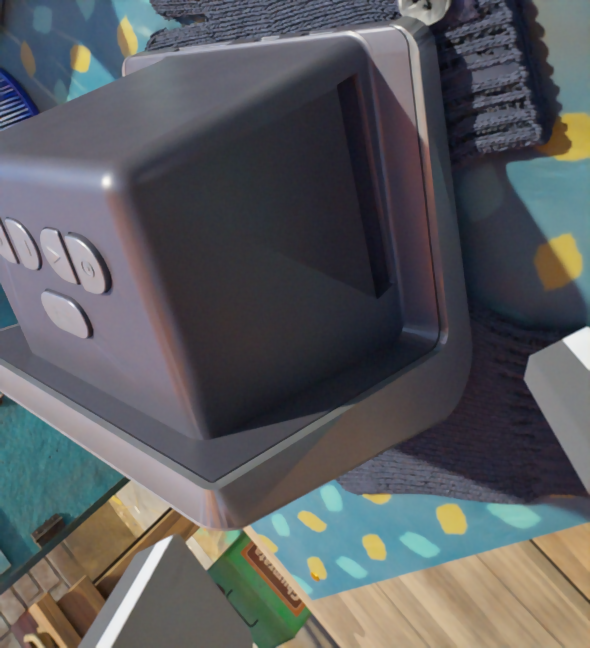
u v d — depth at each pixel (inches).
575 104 6.41
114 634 2.99
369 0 7.06
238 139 5.69
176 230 5.36
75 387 7.24
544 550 9.21
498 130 6.72
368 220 7.57
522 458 8.33
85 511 58.87
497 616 10.51
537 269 7.43
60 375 7.56
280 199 6.16
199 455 5.76
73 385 7.29
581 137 6.50
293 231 6.35
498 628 10.62
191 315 5.59
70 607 51.94
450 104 6.95
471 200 7.63
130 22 10.35
